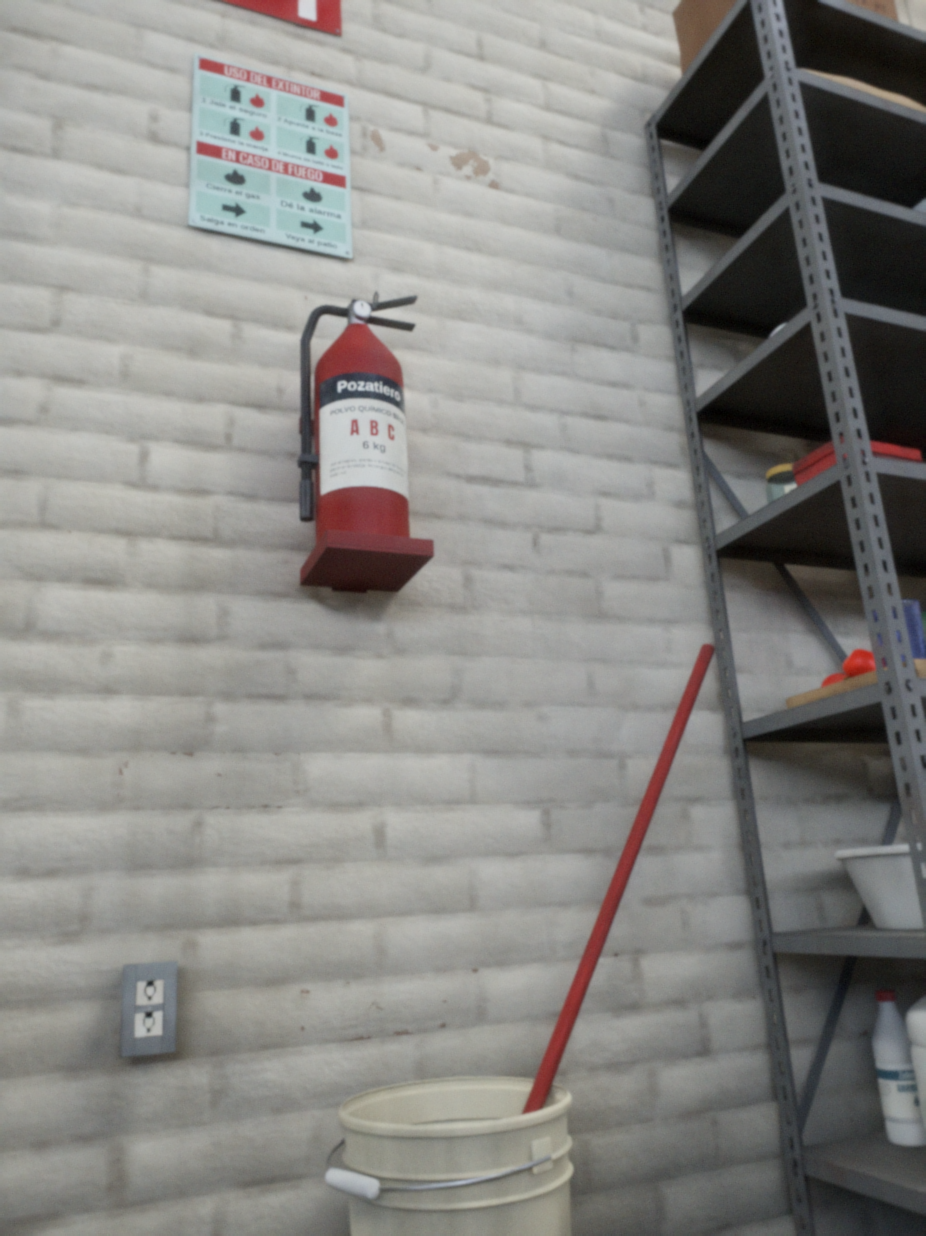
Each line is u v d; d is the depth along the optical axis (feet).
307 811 4.774
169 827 4.488
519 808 5.210
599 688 5.614
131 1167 4.046
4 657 4.437
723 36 6.386
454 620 5.377
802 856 5.812
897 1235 5.307
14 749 4.354
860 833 6.029
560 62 7.064
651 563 6.028
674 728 5.082
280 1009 4.440
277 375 5.424
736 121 6.066
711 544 6.035
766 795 5.852
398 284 5.916
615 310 6.555
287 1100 4.343
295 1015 4.472
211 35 5.930
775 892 5.682
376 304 5.290
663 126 7.111
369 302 5.389
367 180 6.061
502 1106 4.339
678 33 7.202
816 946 5.004
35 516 4.687
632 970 5.182
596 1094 4.896
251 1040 4.359
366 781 4.911
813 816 5.929
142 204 5.415
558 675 5.528
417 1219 3.477
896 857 4.898
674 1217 4.862
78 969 4.182
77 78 5.490
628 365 6.440
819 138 6.312
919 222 5.777
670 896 5.404
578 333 6.357
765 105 6.019
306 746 4.862
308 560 4.901
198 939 4.404
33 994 4.093
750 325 6.881
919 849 4.794
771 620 6.268
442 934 4.831
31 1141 3.946
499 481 5.790
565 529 5.871
